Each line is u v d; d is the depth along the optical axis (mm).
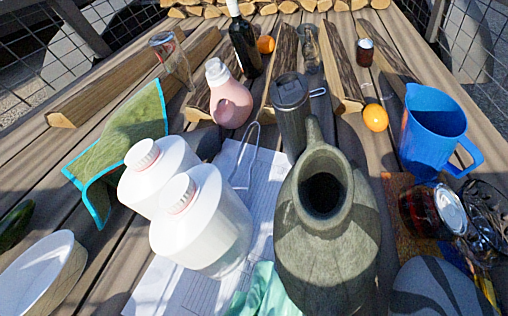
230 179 388
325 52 675
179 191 212
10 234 323
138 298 279
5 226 323
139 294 282
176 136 303
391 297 241
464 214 280
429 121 419
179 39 829
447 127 379
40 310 260
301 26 754
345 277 222
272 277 266
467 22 763
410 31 830
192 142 406
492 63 741
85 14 863
